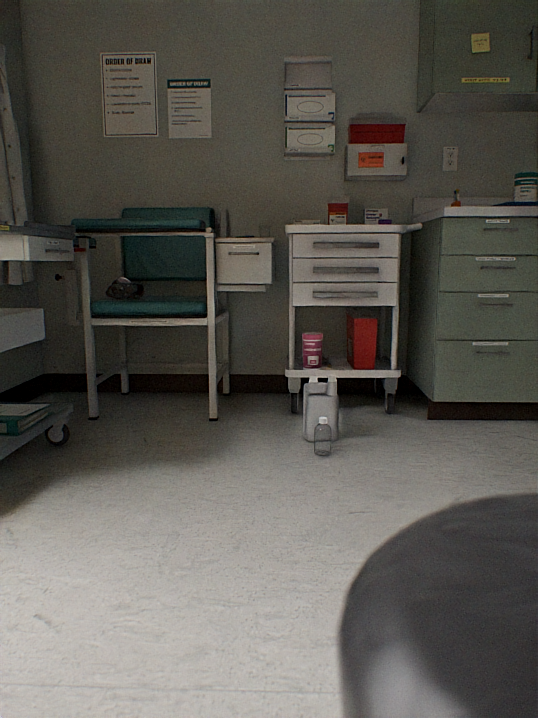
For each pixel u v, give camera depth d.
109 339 2.992
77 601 1.150
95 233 2.346
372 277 2.427
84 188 2.866
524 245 2.263
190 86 2.766
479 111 2.723
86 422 2.451
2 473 1.855
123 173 2.847
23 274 2.560
